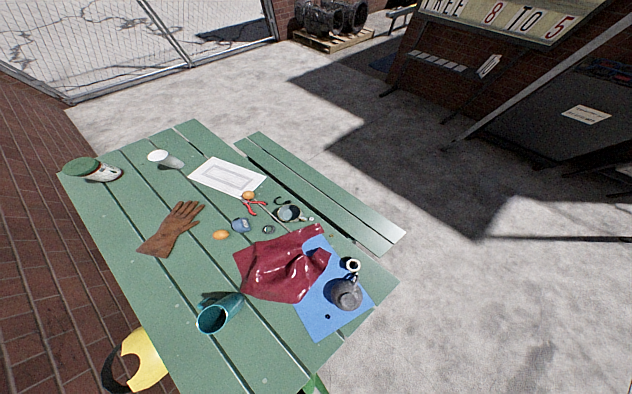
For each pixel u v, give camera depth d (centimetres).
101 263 80.1
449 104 191.2
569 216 133.3
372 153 162.6
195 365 41.2
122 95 202.5
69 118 182.0
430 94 195.9
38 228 74.2
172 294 48.2
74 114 185.5
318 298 47.7
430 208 135.6
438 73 174.8
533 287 109.5
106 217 58.9
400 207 135.7
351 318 45.6
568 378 89.4
